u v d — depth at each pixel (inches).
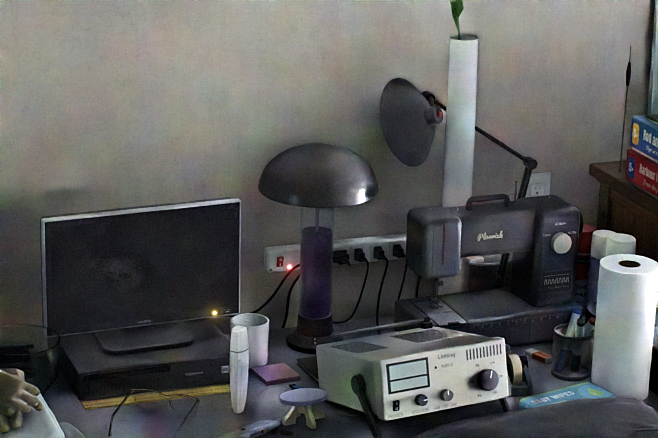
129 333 152.67
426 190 165.69
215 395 148.70
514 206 158.99
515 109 166.48
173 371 148.63
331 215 163.09
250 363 153.76
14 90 149.64
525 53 165.17
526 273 160.51
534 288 159.78
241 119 157.43
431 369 139.68
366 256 164.15
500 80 165.08
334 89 159.65
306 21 156.89
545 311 159.65
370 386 139.76
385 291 167.23
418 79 162.19
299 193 149.47
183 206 150.09
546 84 166.85
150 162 155.66
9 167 151.40
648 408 115.28
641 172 161.41
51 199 153.51
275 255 160.98
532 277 159.64
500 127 166.47
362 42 159.28
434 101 160.94
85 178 154.03
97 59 151.38
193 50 154.09
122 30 151.41
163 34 152.76
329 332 158.35
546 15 164.80
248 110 157.41
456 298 162.04
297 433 142.21
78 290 148.54
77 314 149.11
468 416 145.86
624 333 146.80
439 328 150.27
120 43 151.67
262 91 157.36
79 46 150.51
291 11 156.15
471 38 159.11
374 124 161.97
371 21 159.00
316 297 157.02
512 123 166.79
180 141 156.06
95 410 145.28
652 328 147.92
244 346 143.49
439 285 158.72
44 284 147.40
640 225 164.81
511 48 164.53
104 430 141.79
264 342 153.83
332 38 158.19
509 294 163.24
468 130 159.61
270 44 156.36
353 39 158.90
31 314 155.86
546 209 158.41
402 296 168.01
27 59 149.27
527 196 169.34
